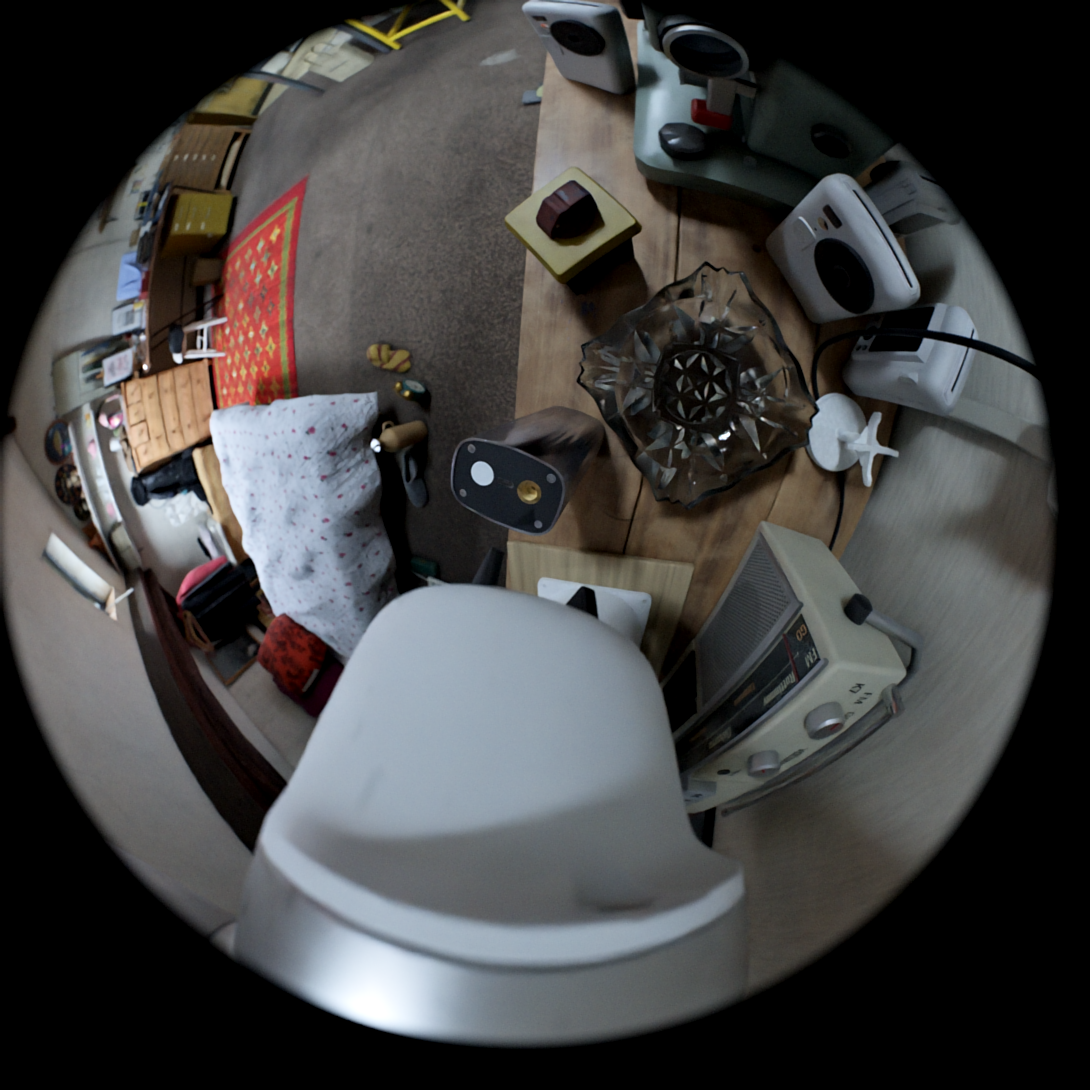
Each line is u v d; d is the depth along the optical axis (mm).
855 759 102
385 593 1439
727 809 165
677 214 149
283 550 1400
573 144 136
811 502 209
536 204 127
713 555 270
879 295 60
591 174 151
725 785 168
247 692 1544
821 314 124
